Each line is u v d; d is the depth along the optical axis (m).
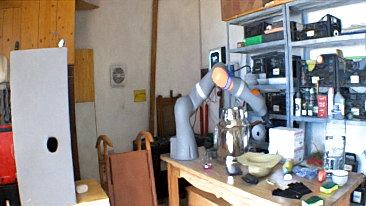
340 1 2.246
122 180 2.210
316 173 1.610
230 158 2.107
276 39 2.779
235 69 3.859
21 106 1.340
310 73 2.507
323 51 2.635
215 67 2.219
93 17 3.682
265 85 2.954
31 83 1.373
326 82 2.361
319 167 1.738
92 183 1.934
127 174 2.239
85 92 3.607
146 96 4.189
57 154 1.471
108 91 3.855
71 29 2.972
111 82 3.842
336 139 1.529
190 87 4.620
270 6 2.777
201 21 4.656
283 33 2.684
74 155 3.041
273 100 2.918
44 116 1.424
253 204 1.560
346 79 2.172
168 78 4.389
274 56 2.846
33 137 1.386
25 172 1.355
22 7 2.602
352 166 2.194
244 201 1.631
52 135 1.453
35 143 1.393
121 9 3.914
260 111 2.311
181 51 4.506
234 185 1.667
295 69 2.797
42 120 1.417
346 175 1.364
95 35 3.713
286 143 1.969
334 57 2.220
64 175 1.495
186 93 4.580
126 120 4.020
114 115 3.915
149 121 4.227
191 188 2.797
